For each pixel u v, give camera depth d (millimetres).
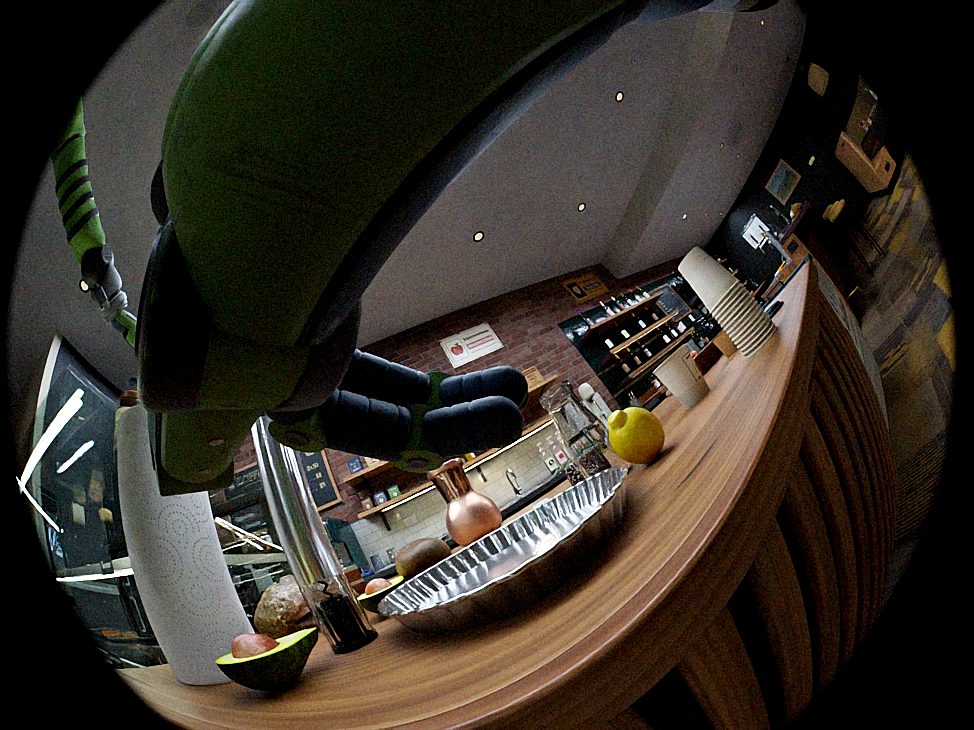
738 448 135
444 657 106
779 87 1419
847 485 123
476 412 72
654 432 283
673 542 104
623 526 175
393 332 3160
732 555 78
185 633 68
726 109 1815
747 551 78
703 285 366
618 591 97
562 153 2247
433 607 135
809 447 148
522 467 2564
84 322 665
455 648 114
